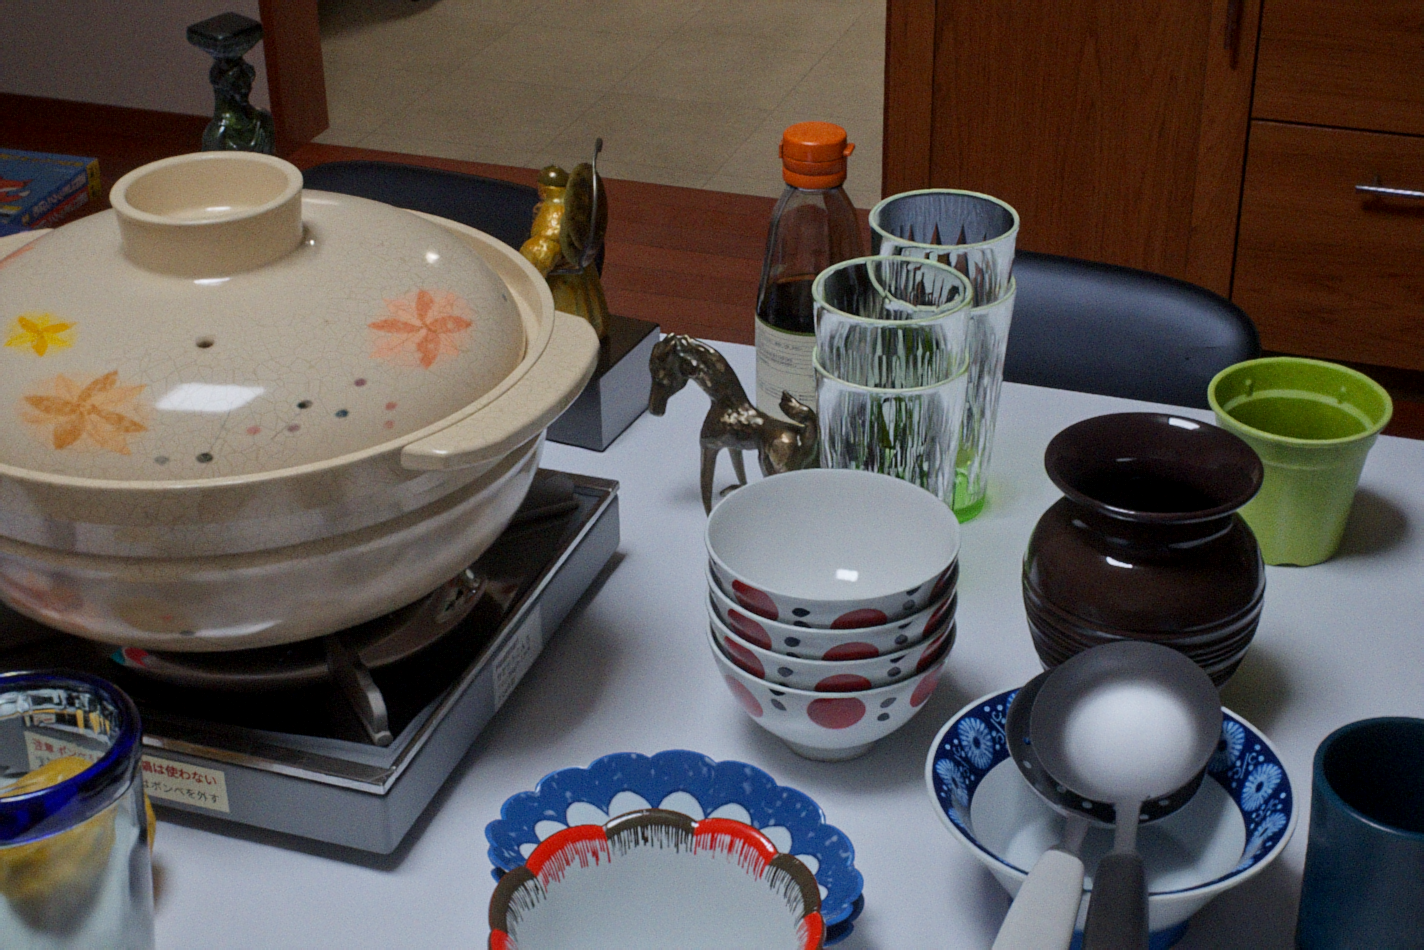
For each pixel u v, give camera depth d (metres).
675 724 1.063
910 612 0.972
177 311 0.949
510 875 0.804
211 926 0.940
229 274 0.968
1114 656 0.966
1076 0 2.693
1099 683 0.968
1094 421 1.045
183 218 0.955
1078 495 0.983
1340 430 1.197
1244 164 2.731
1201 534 0.988
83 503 0.896
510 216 1.687
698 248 3.297
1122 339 1.536
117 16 3.636
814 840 0.929
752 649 0.979
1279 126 2.675
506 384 0.965
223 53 1.309
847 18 4.236
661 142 3.677
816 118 3.767
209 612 0.928
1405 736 0.884
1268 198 2.721
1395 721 0.882
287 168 1.004
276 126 3.619
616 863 0.831
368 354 0.943
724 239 3.325
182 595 0.921
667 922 0.837
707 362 1.179
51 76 3.735
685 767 0.960
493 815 1.004
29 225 3.323
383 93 3.900
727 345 1.420
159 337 0.934
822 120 3.759
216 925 0.941
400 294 0.977
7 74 3.763
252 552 0.914
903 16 2.766
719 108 3.815
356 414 0.928
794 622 0.965
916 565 1.031
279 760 0.958
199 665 1.014
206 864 0.976
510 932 0.786
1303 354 2.800
